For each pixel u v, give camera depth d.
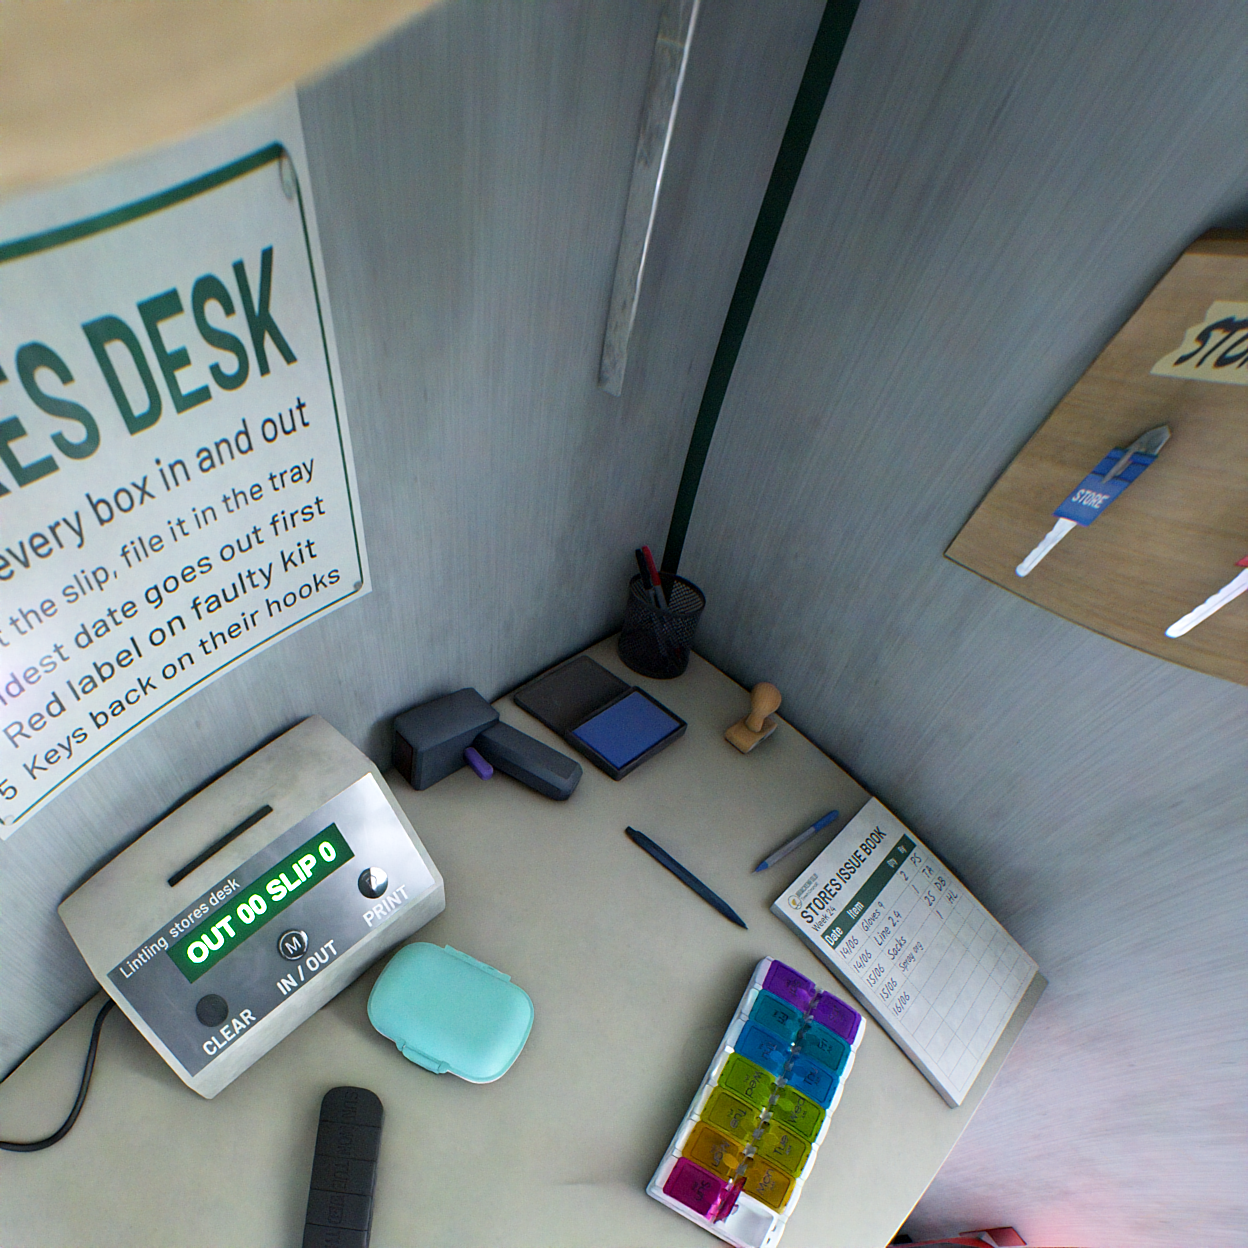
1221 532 0.335
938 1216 1.009
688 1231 0.492
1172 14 0.303
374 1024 0.530
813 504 0.465
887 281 0.372
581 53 0.284
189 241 0.229
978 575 0.413
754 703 0.584
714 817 0.606
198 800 0.476
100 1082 0.540
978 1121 0.798
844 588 0.498
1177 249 0.318
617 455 0.465
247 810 0.471
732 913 0.565
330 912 0.501
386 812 0.497
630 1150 0.513
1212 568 0.342
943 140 0.344
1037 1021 0.618
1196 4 0.300
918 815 0.609
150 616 0.341
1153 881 0.448
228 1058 0.501
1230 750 0.382
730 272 0.407
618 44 0.292
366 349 0.291
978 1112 0.789
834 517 0.460
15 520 0.249
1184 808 0.410
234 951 0.476
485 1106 0.527
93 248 0.217
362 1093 0.512
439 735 0.562
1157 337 0.321
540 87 0.279
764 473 0.477
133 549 0.297
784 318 0.409
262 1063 0.542
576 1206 0.501
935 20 0.336
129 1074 0.542
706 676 0.670
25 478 0.241
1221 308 0.310
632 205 0.328
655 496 0.540
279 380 0.275
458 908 0.580
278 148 0.233
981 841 0.556
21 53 0.076
